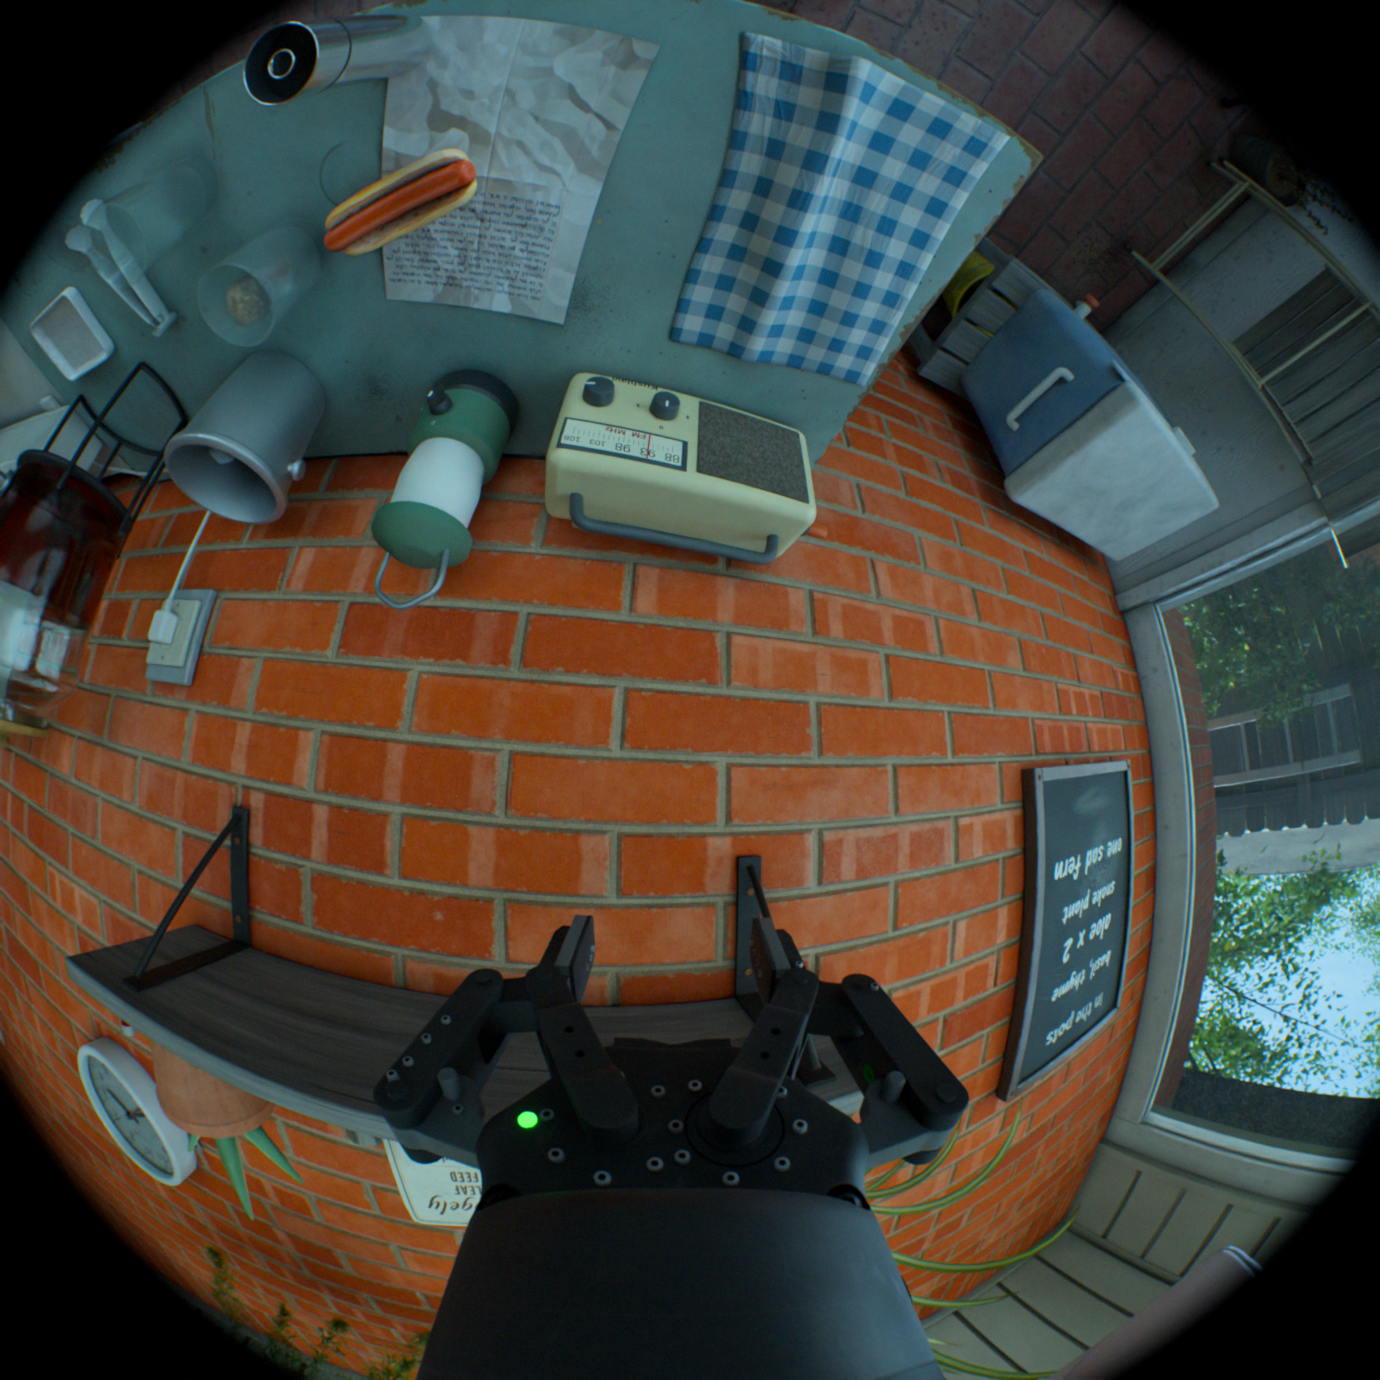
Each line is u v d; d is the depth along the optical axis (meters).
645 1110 0.062
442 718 0.346
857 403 0.351
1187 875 0.512
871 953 0.392
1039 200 0.366
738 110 0.103
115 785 0.190
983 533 0.625
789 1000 0.101
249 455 0.197
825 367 0.312
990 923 0.441
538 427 0.387
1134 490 0.458
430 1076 0.058
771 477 0.345
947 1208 0.298
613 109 0.099
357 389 0.283
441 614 0.367
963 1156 0.338
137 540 0.246
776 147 0.125
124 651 0.223
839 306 0.245
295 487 0.345
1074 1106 0.400
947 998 0.399
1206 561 0.507
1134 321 0.516
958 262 0.186
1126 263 0.397
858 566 0.513
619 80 0.079
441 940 0.296
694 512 0.352
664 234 0.197
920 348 0.677
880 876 0.418
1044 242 0.465
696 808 0.387
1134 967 0.518
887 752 0.457
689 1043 0.085
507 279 0.216
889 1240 0.267
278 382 0.208
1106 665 0.669
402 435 0.362
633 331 0.283
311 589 0.331
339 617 0.337
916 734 0.474
